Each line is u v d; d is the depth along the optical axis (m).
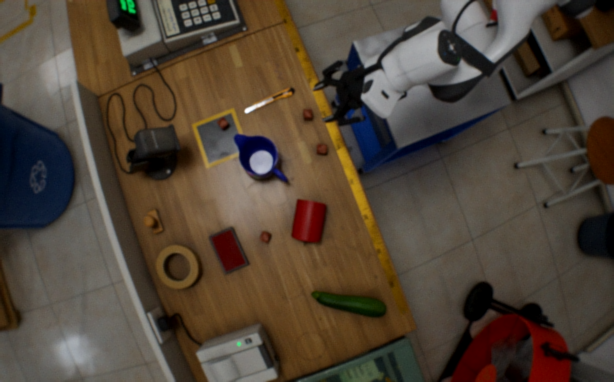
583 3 0.729
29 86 2.105
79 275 1.957
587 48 1.694
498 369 1.617
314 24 2.190
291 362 1.066
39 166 1.644
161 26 1.111
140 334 1.924
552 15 1.617
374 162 1.729
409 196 2.067
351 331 1.083
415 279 2.005
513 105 2.156
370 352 1.068
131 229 1.082
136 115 1.157
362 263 1.112
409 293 1.994
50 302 1.926
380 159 1.616
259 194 1.133
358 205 1.135
